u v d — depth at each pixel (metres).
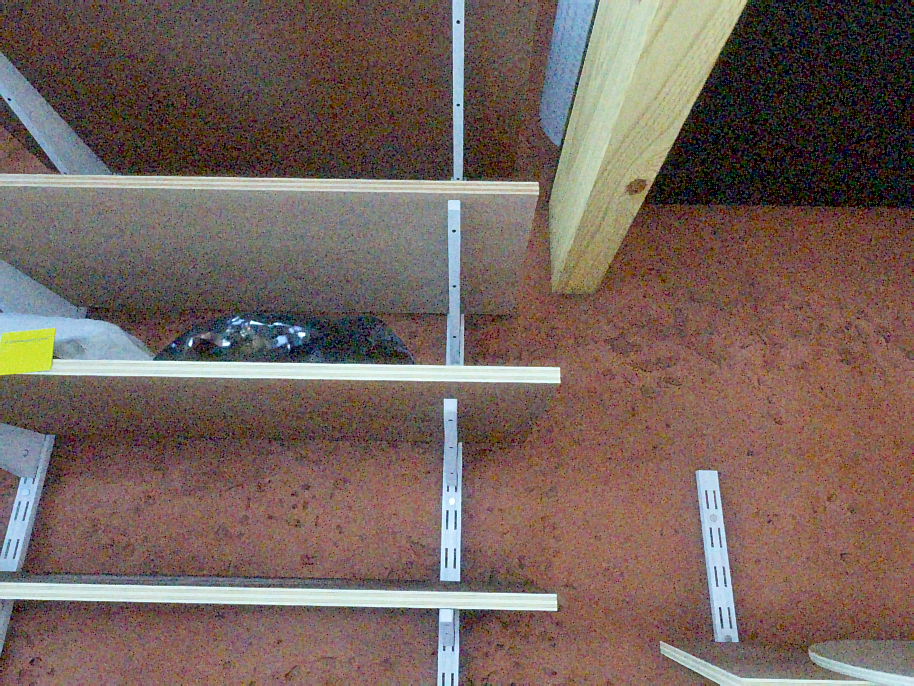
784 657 0.658
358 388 0.573
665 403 0.890
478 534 0.826
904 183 0.936
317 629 0.790
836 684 0.543
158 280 0.828
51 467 0.862
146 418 0.734
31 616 0.797
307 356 0.603
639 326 0.933
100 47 0.758
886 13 0.647
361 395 0.599
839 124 0.813
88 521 0.839
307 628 0.791
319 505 0.843
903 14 0.648
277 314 0.634
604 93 0.606
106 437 0.882
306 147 0.940
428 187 0.614
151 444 0.872
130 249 0.743
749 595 0.800
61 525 0.840
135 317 0.942
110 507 0.844
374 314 0.937
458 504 0.827
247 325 0.621
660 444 0.867
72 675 0.771
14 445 0.803
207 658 0.779
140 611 0.800
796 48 0.694
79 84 0.820
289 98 0.838
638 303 0.942
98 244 0.732
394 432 0.791
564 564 0.811
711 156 0.883
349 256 0.749
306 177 1.029
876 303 0.941
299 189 0.614
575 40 0.748
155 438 0.878
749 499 0.844
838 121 0.807
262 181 0.617
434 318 0.934
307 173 1.005
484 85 0.807
